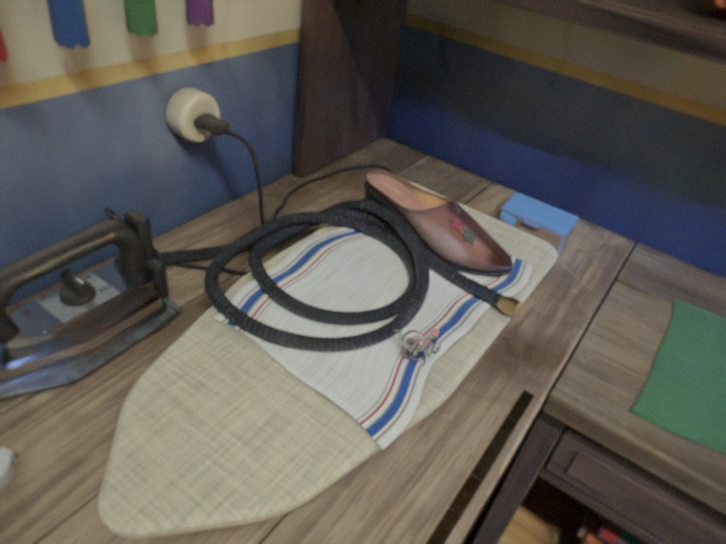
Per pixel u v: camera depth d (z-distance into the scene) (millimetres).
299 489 477
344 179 1075
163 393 536
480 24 1034
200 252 800
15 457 540
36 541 485
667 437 675
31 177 651
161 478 468
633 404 710
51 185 676
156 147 781
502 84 1060
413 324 663
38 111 623
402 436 622
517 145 1098
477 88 1092
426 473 589
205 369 567
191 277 786
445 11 1060
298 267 718
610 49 931
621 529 823
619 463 716
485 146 1138
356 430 533
